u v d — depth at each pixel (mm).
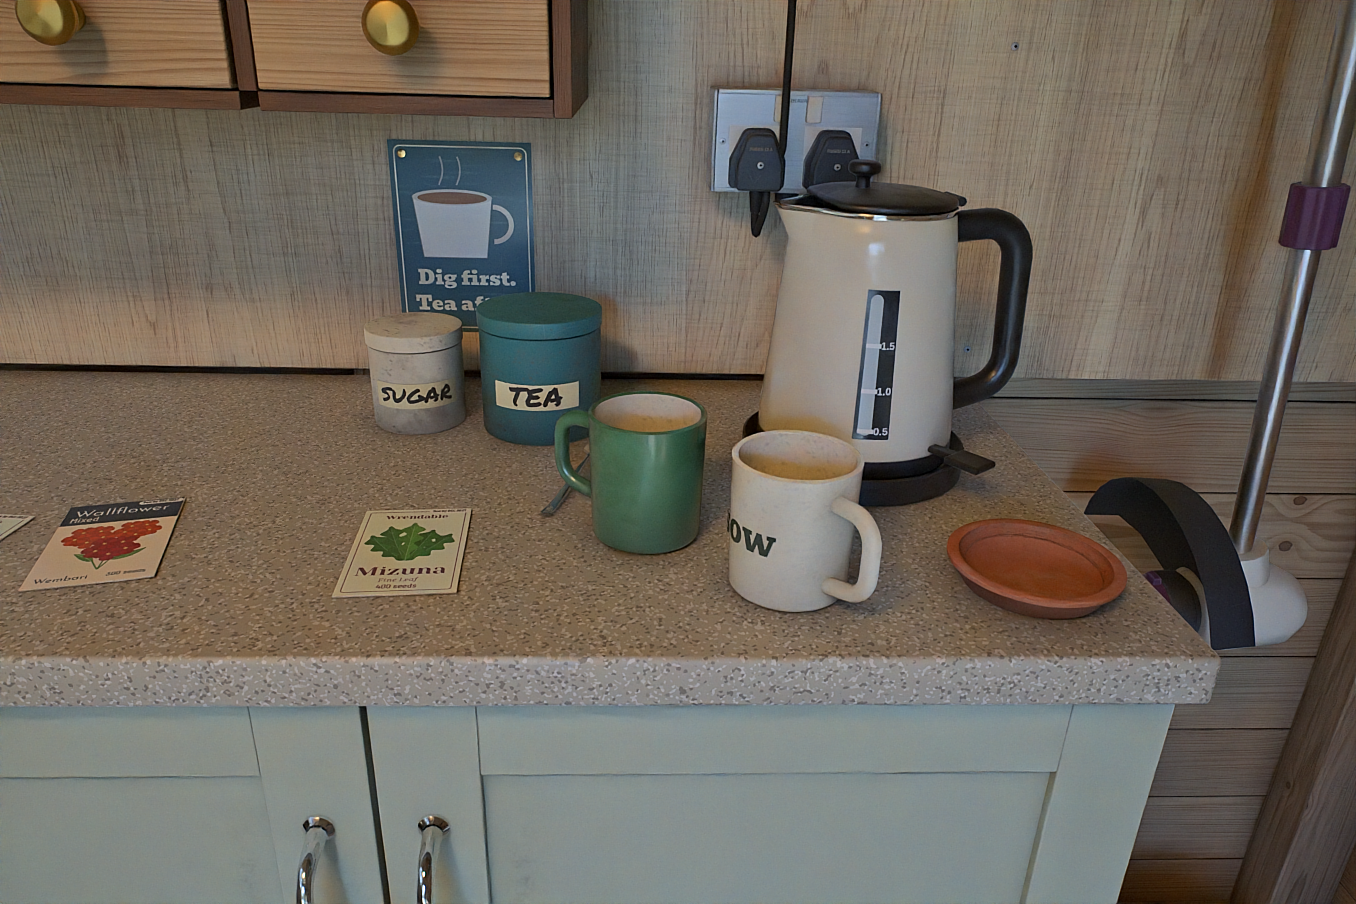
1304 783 1253
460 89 611
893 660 540
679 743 585
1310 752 1243
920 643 554
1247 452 873
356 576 601
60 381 917
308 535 652
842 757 594
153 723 563
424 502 702
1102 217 915
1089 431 1096
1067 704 584
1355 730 1198
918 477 713
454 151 866
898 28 840
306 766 580
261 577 600
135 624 549
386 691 534
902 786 616
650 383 959
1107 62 859
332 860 611
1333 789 1237
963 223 719
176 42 593
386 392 806
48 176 862
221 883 626
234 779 592
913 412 705
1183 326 962
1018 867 649
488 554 635
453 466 762
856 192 686
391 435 817
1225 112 880
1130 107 875
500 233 897
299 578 600
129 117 845
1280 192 912
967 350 961
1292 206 781
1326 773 1225
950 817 628
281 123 852
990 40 847
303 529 659
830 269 682
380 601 579
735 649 543
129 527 651
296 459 766
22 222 877
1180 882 1392
